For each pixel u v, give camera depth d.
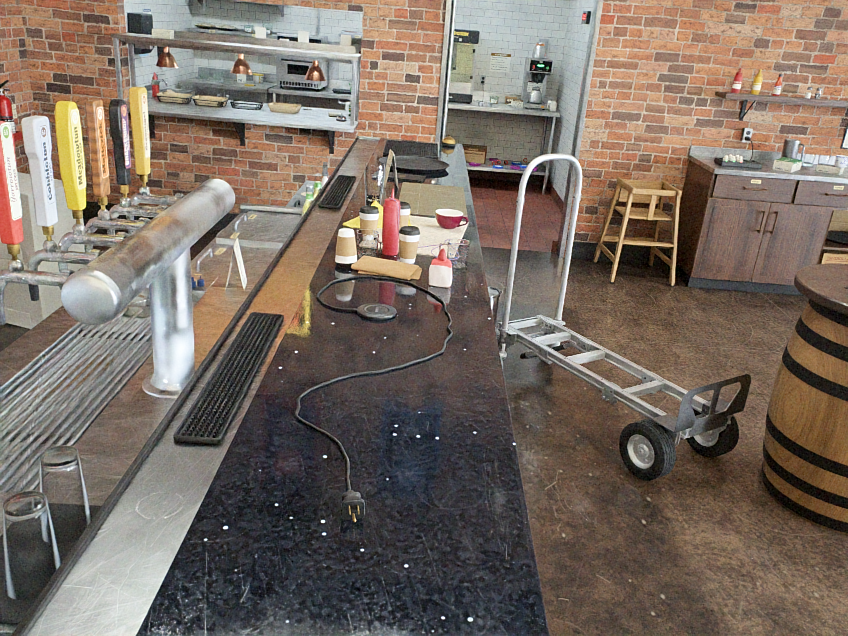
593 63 5.758
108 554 1.056
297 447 1.318
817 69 5.766
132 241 1.504
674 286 5.857
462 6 8.541
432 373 1.632
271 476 1.231
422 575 1.043
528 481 3.205
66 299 1.327
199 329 2.170
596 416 3.791
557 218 7.627
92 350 2.006
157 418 1.701
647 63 5.762
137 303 2.398
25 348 1.973
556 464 3.347
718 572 2.764
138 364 1.944
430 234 2.652
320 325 1.828
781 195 5.519
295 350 1.685
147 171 1.983
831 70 5.768
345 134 5.988
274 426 1.377
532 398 3.917
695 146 5.964
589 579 2.670
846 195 5.473
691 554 2.846
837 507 2.999
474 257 2.452
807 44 5.702
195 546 1.063
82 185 1.616
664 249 6.295
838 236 5.994
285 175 6.116
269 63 8.796
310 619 0.954
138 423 1.675
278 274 2.190
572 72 8.010
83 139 6.036
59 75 5.860
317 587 1.006
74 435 1.628
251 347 1.690
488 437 1.400
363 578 1.029
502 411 1.498
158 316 1.745
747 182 5.487
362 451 1.322
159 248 1.549
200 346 2.066
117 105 1.781
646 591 2.638
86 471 1.497
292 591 0.996
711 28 5.667
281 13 8.548
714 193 5.520
